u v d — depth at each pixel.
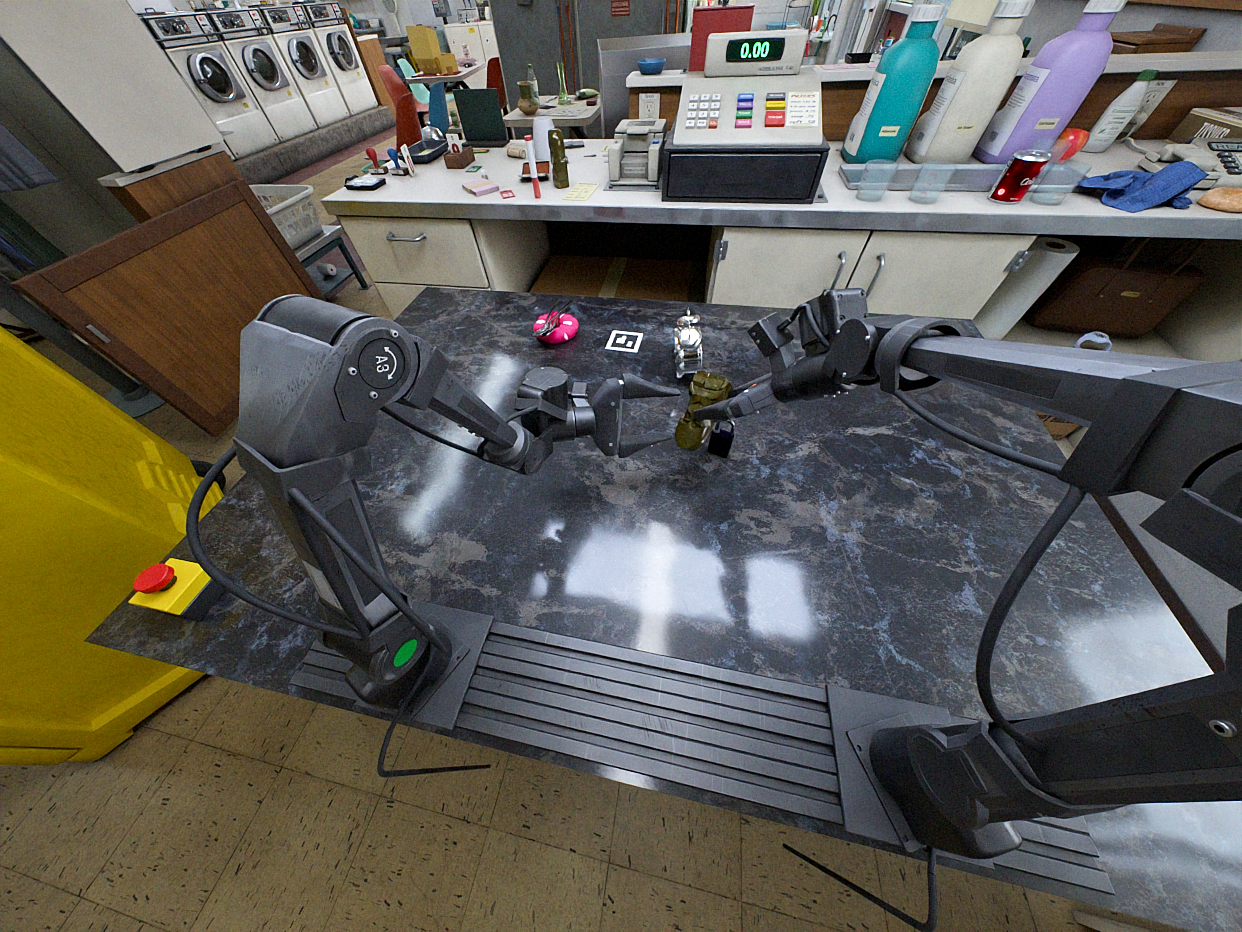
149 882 0.908
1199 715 0.168
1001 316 1.153
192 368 1.607
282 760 1.042
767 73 0.971
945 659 0.493
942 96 0.990
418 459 0.745
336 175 4.483
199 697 1.147
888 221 0.915
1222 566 0.146
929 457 0.693
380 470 0.733
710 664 0.502
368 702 0.387
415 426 0.398
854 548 0.592
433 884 0.884
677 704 0.442
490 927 0.840
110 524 0.848
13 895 0.905
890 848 0.390
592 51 3.493
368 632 0.318
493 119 1.391
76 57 1.270
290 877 0.902
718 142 0.900
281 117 4.539
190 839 0.951
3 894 0.906
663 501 0.660
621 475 0.699
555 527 0.638
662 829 0.924
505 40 3.609
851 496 0.650
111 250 1.345
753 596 0.554
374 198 1.128
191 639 0.552
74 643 0.908
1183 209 0.836
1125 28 1.448
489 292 1.142
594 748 0.420
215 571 0.273
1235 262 1.060
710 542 0.609
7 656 0.831
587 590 0.570
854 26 4.889
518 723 0.443
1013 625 0.514
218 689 1.158
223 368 1.721
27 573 0.790
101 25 1.315
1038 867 0.351
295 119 4.694
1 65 1.521
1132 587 0.537
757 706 0.437
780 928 0.821
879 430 0.738
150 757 1.060
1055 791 0.229
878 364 0.336
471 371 0.910
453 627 0.501
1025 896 0.833
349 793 0.993
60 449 0.898
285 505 0.259
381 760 0.411
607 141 1.405
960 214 0.879
